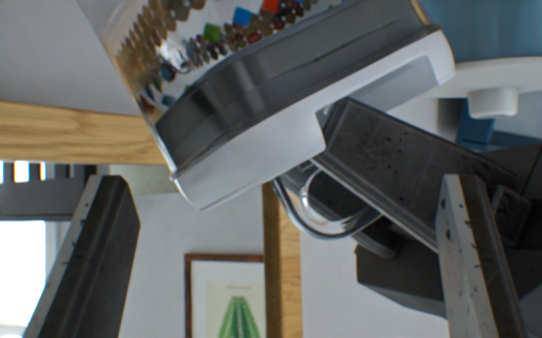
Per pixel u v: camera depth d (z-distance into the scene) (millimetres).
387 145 198
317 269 633
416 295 231
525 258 192
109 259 157
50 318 138
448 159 203
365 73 171
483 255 145
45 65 400
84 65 423
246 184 173
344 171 194
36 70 395
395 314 763
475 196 159
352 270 688
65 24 413
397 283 246
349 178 195
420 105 855
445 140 205
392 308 758
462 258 145
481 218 154
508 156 225
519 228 201
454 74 188
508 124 989
